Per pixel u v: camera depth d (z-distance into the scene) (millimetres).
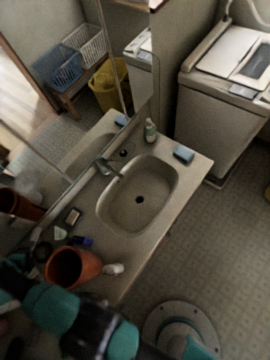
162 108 1385
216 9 1227
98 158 895
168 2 835
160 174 1152
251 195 1677
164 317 1374
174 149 1076
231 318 1357
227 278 1456
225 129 1187
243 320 1343
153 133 1029
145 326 1368
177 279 1498
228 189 1725
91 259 711
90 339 374
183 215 1688
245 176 1752
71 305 421
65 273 723
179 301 1400
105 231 944
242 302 1385
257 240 1531
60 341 388
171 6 865
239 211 1637
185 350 693
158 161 1082
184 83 1102
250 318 1342
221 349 1298
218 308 1390
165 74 1154
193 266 1519
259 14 1116
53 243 956
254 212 1618
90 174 1050
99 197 1021
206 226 1625
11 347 785
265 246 1506
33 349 790
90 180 1070
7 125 419
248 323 1333
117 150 1125
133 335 420
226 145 1297
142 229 1046
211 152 1465
